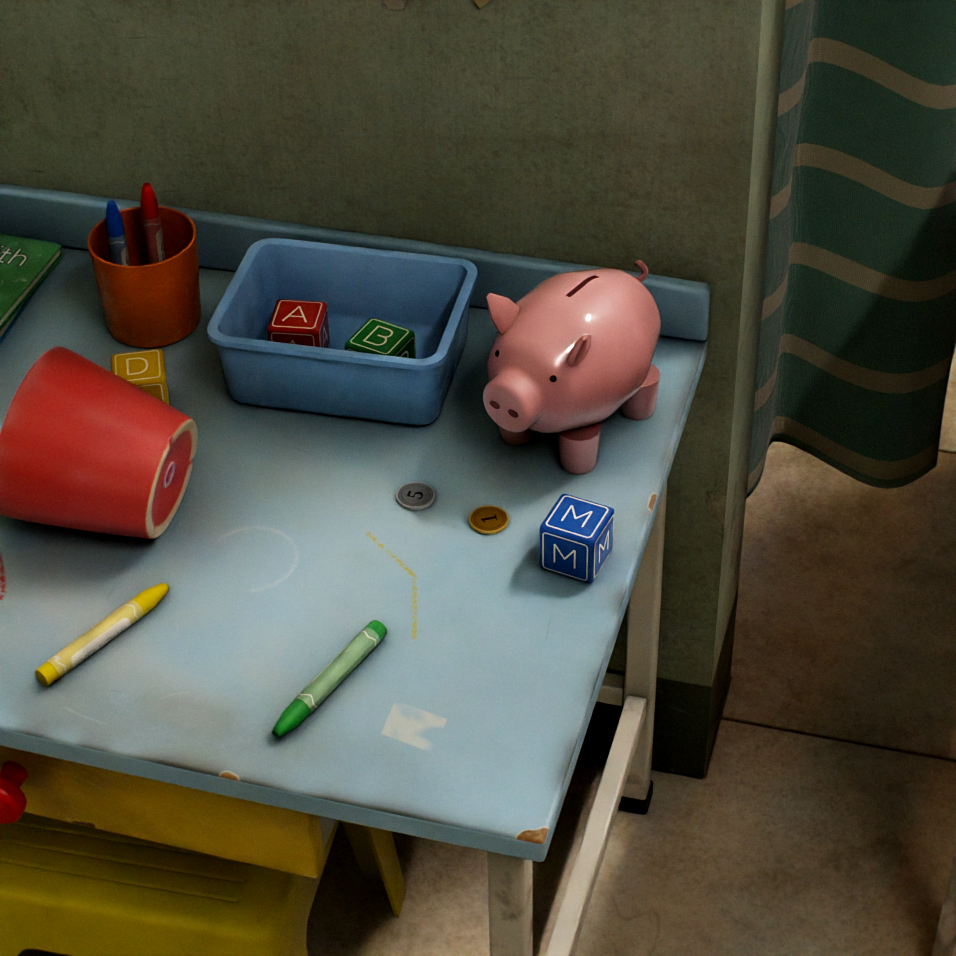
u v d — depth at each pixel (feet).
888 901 5.259
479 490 4.234
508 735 3.724
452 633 3.924
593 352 4.094
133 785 3.857
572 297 4.137
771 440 5.696
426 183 4.592
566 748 3.698
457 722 3.751
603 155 4.416
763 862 5.370
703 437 4.838
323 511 4.195
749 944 5.170
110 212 4.472
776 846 5.409
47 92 4.717
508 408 4.101
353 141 4.572
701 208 4.434
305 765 3.679
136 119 4.697
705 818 5.489
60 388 3.989
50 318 4.718
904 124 4.848
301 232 4.706
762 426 5.417
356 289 4.603
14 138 4.831
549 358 4.076
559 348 4.081
